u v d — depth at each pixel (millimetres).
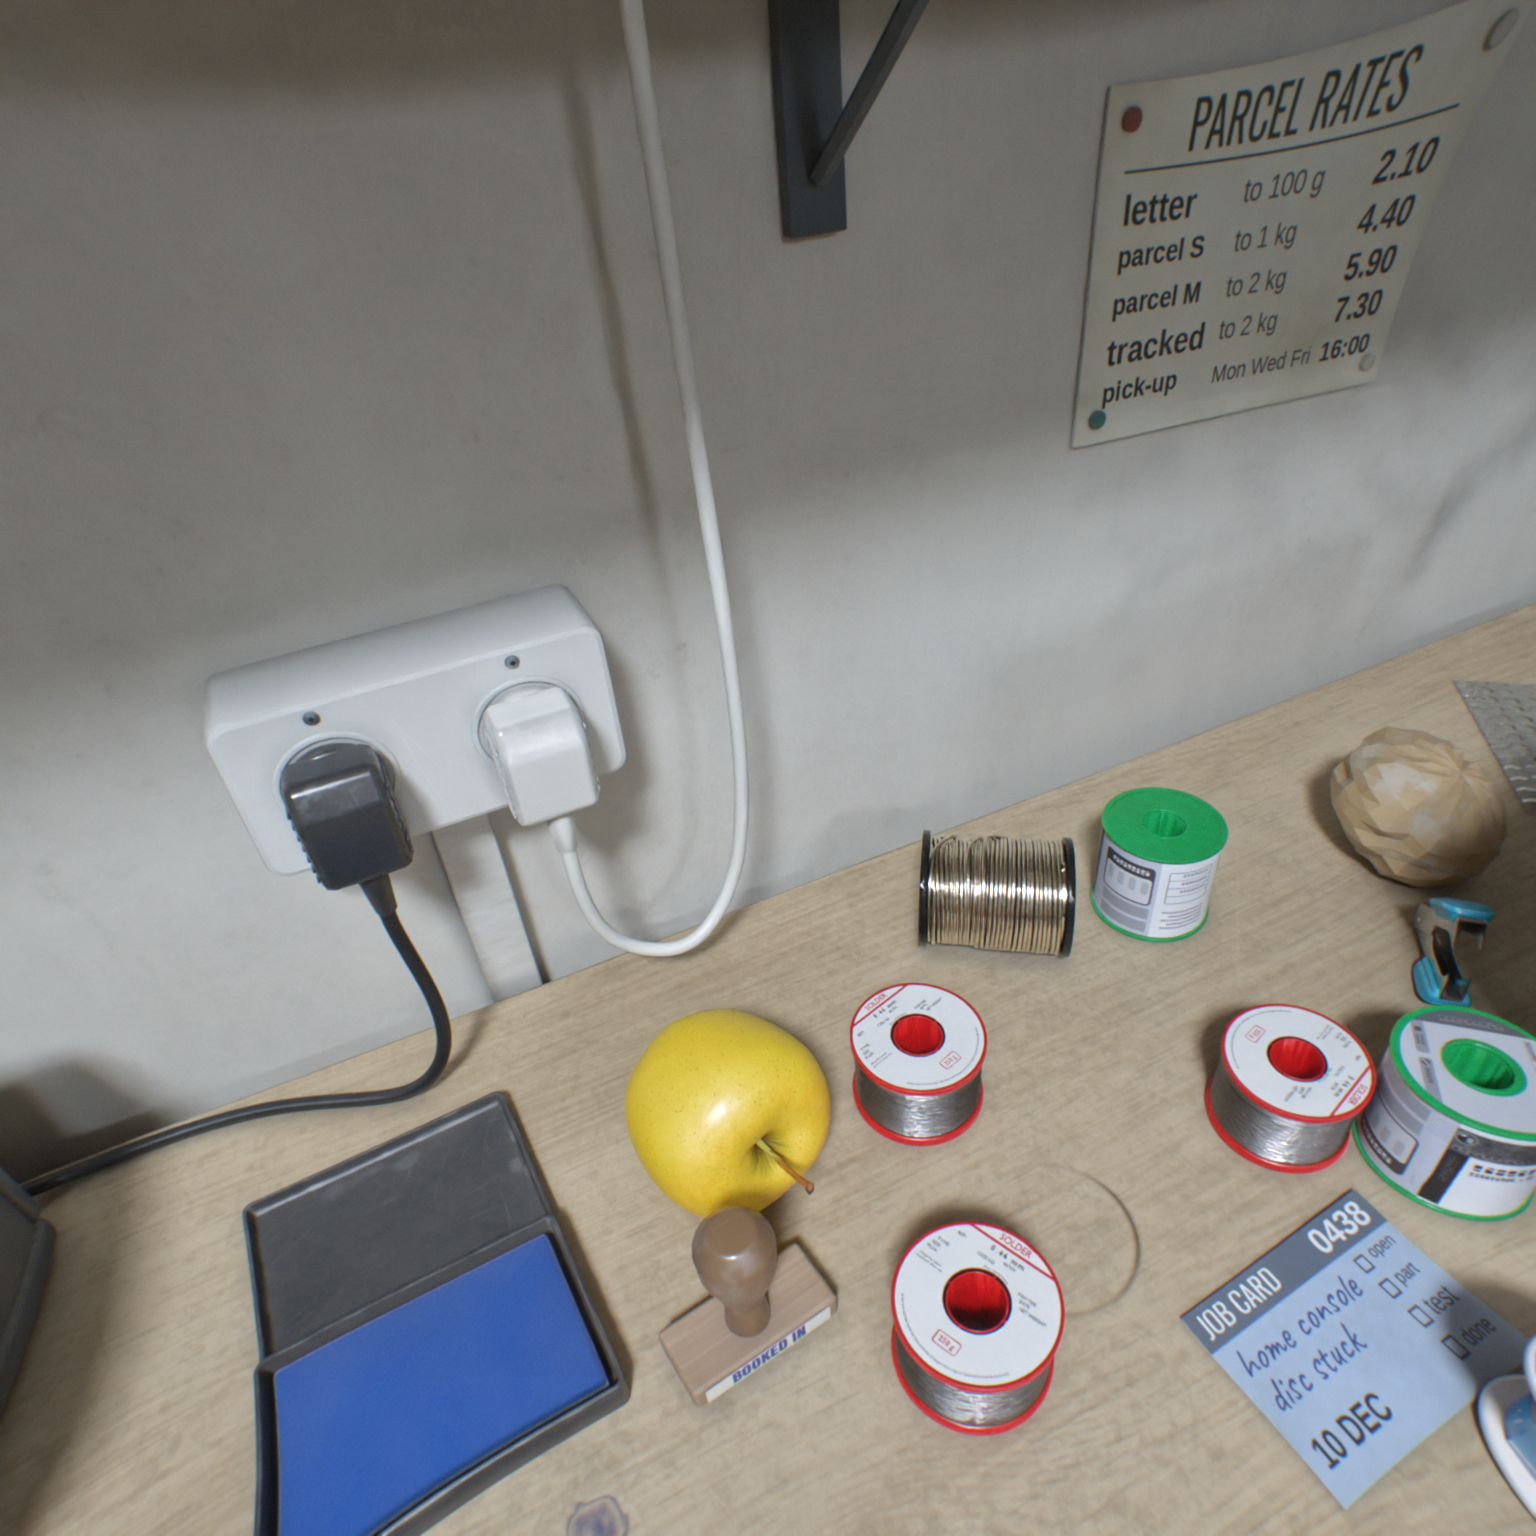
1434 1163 356
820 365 411
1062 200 417
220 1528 322
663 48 328
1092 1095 419
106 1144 460
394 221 322
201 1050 455
